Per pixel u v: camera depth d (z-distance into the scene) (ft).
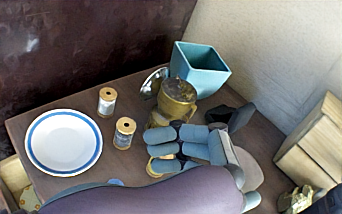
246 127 1.473
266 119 1.620
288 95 1.500
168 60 2.027
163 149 0.601
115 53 1.465
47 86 1.200
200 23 1.799
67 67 1.230
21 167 1.002
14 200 1.029
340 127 0.958
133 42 1.520
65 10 0.966
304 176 1.155
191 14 1.774
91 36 1.212
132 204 0.268
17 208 0.956
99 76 1.501
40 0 0.825
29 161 0.826
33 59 1.007
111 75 1.591
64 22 1.010
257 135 1.452
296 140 1.172
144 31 1.522
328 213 0.593
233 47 1.678
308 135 1.078
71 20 1.035
